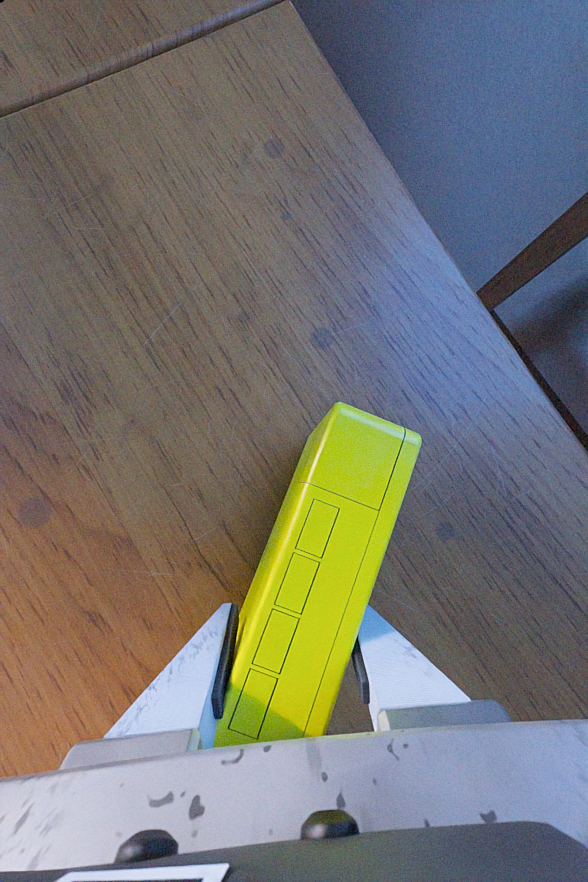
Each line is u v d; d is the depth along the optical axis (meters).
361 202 0.185
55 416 0.158
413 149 0.610
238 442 0.164
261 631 0.084
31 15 0.181
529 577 0.168
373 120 0.653
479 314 0.183
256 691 0.083
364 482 0.091
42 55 0.179
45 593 0.148
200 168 0.179
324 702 0.084
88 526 0.153
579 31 0.373
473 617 0.163
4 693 0.143
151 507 0.156
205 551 0.156
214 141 0.182
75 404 0.159
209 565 0.156
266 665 0.084
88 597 0.150
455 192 0.582
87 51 0.181
